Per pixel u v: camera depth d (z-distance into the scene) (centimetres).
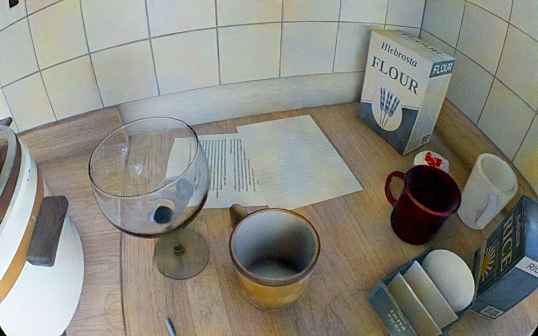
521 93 32.0
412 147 48.8
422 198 39.0
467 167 47.1
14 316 14.5
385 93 48.0
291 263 33.3
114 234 35.6
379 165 47.2
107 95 44.7
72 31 34.8
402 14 50.0
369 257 34.3
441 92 43.1
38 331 17.4
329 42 50.9
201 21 42.0
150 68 44.5
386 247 35.3
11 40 29.6
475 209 34.3
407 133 46.0
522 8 25.6
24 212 18.2
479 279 26.6
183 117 53.5
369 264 33.5
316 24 47.8
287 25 46.6
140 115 50.2
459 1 39.6
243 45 47.0
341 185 43.7
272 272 32.4
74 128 44.5
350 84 59.5
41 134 42.2
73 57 37.7
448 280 24.5
